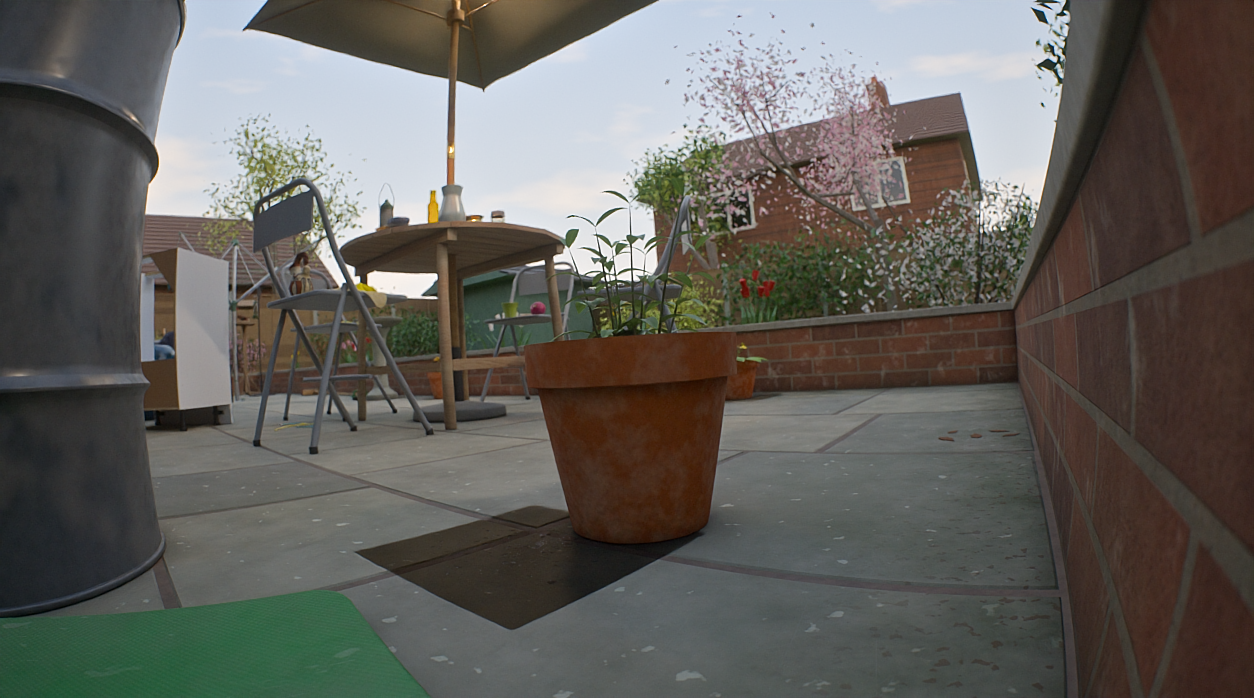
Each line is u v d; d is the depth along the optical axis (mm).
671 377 576
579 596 474
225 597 421
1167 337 126
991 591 356
